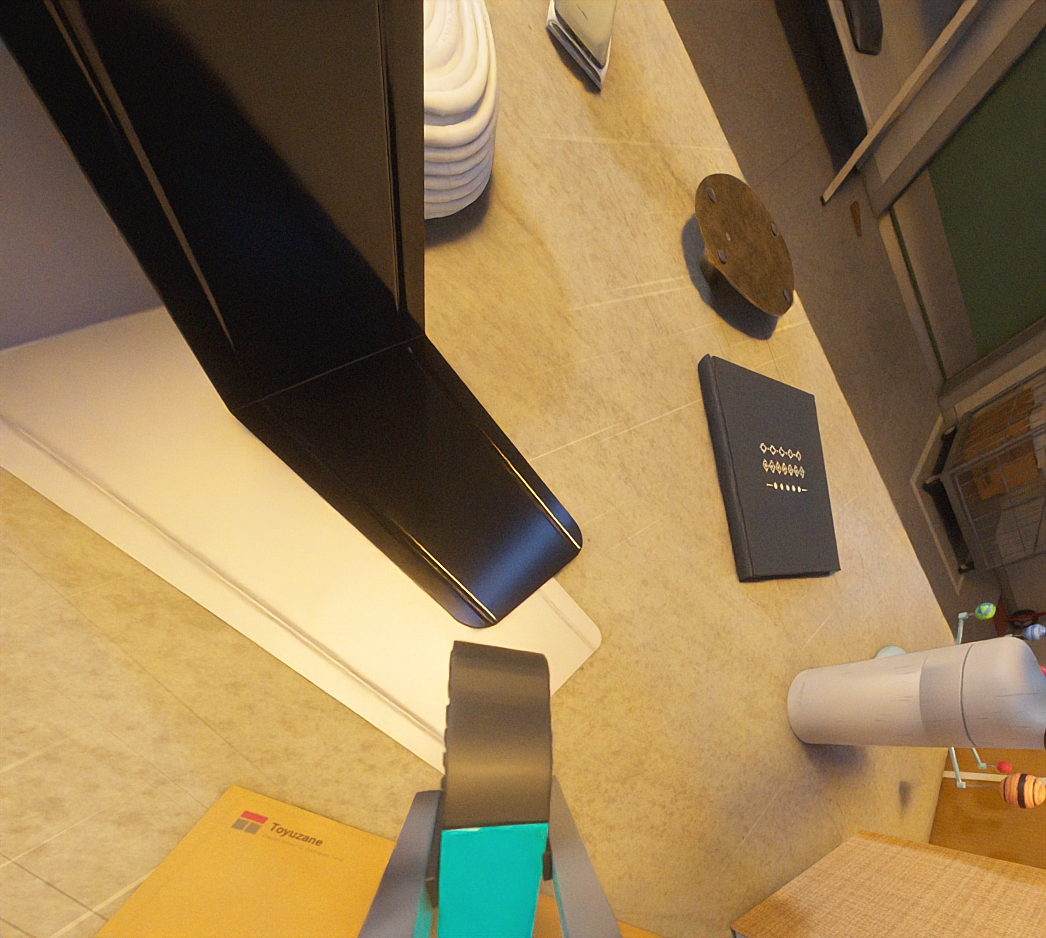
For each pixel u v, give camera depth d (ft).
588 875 0.259
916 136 5.911
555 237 0.904
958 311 7.551
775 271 1.226
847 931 1.115
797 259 5.418
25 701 0.499
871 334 6.628
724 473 1.179
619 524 1.006
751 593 1.301
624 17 1.009
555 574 0.907
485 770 0.244
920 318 7.730
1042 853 1.774
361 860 0.691
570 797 0.931
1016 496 9.028
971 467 7.022
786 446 1.320
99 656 0.533
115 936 0.535
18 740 0.497
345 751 0.686
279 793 0.637
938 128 5.749
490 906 0.273
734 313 1.249
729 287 1.236
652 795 1.070
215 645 0.595
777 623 1.381
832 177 5.918
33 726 0.503
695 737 1.160
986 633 10.207
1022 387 7.361
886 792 1.863
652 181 1.062
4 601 0.490
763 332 1.332
